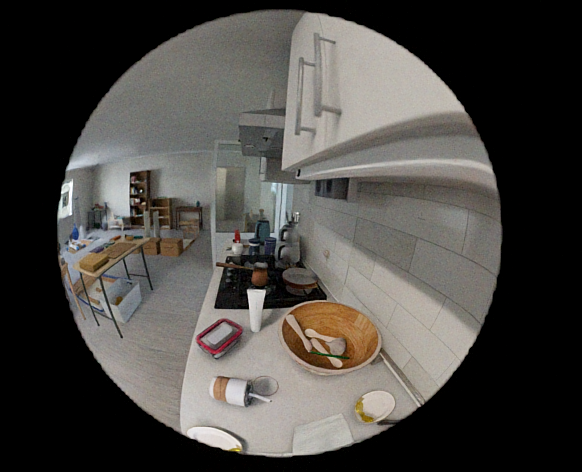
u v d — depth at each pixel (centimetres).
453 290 23.9
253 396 28.4
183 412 20.0
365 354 37.1
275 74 126.7
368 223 59.4
